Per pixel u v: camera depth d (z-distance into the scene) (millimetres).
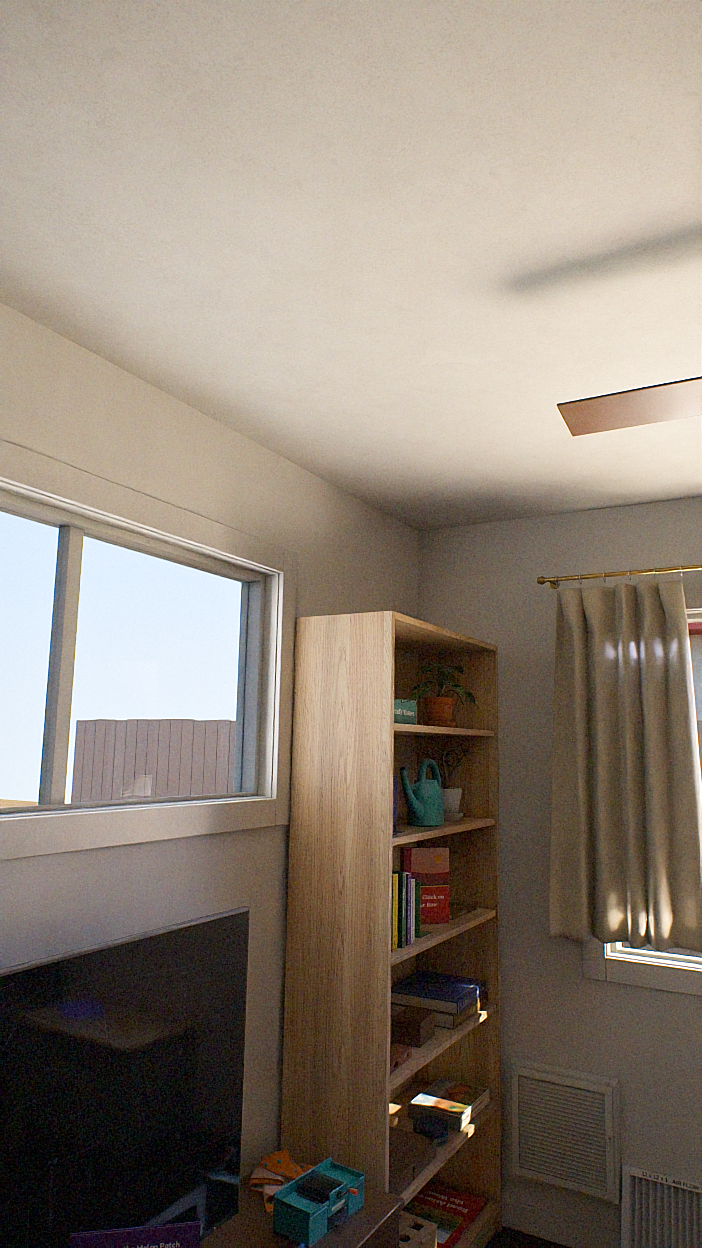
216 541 2148
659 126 1138
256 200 1309
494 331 1705
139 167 1239
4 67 1059
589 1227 2615
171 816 1940
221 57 1037
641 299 1573
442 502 2897
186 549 2129
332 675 2355
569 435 2259
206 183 1271
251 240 1413
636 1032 2639
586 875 2673
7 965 1553
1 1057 1314
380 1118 2096
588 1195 2596
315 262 1473
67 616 1815
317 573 2606
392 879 2274
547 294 1562
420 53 1026
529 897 2868
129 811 1825
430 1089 2753
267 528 2381
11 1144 1320
